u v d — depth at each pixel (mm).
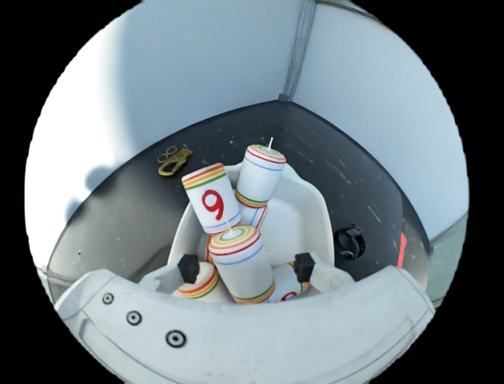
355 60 211
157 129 298
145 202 226
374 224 247
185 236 148
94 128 144
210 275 115
